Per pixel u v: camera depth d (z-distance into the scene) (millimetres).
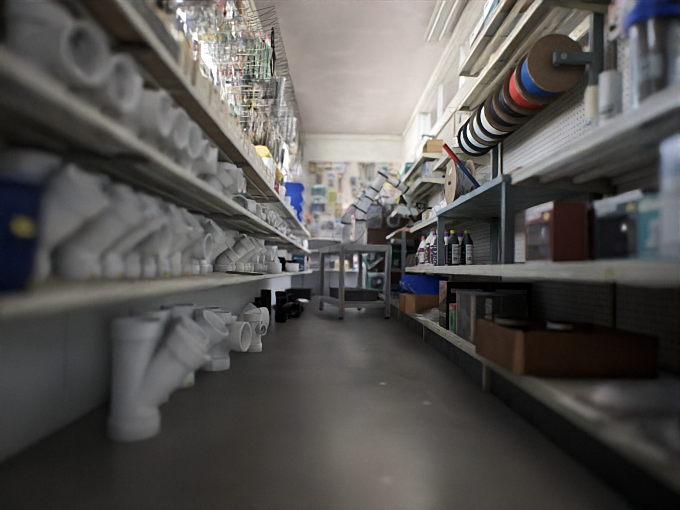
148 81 1282
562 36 1874
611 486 983
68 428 1301
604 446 1010
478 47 2703
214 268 2675
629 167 1611
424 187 4598
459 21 4207
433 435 1294
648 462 812
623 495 942
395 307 4567
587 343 1340
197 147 1434
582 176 1714
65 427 1308
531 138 2553
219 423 1364
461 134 2931
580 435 1109
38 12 818
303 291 6335
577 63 1829
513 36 2060
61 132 880
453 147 3124
